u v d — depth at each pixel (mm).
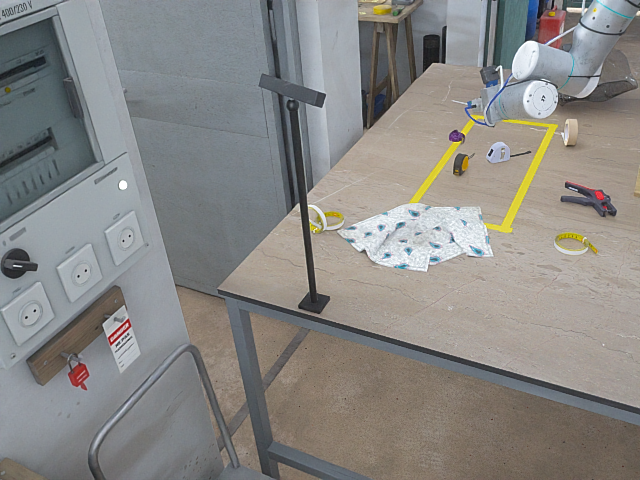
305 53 2143
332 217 1882
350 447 2245
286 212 2473
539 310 1478
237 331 1723
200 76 2304
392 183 2019
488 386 2423
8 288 1067
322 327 1549
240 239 2689
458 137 2213
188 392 1820
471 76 2719
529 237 1719
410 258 1665
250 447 2279
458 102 2476
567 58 1600
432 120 2384
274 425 2352
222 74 2251
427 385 2452
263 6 2040
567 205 1834
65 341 1327
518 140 2194
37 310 1120
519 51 1632
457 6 3657
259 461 2227
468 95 2552
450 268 1635
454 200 1905
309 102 1194
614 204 1818
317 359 2614
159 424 1725
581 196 1867
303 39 2117
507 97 1639
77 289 1195
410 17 4231
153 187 2772
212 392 1754
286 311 1564
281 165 2357
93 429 1492
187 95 2383
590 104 2389
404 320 1487
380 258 1687
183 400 1805
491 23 2632
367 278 1629
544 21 5256
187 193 2687
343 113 2365
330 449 2245
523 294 1529
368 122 4376
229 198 2583
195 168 2581
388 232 1728
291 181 2691
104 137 1189
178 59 2309
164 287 1621
